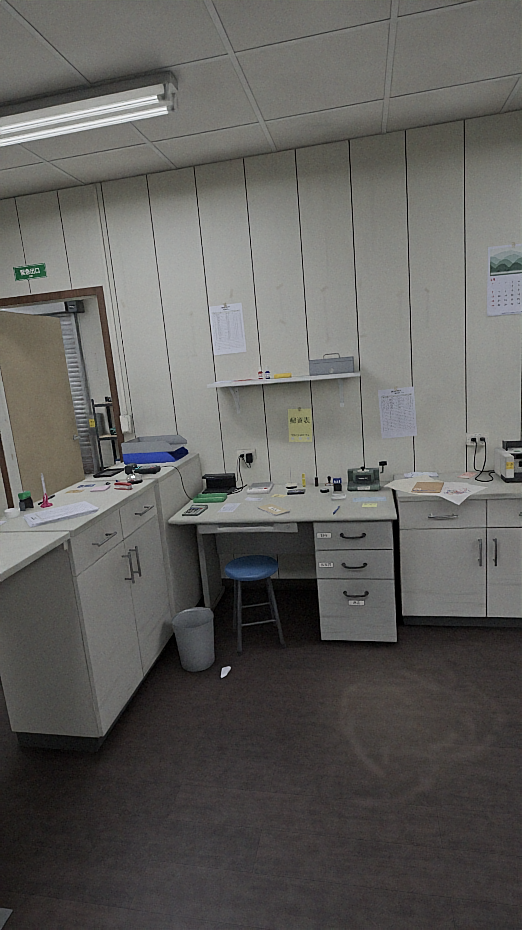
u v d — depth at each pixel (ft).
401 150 9.165
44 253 10.852
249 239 9.989
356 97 7.770
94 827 5.821
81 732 6.918
